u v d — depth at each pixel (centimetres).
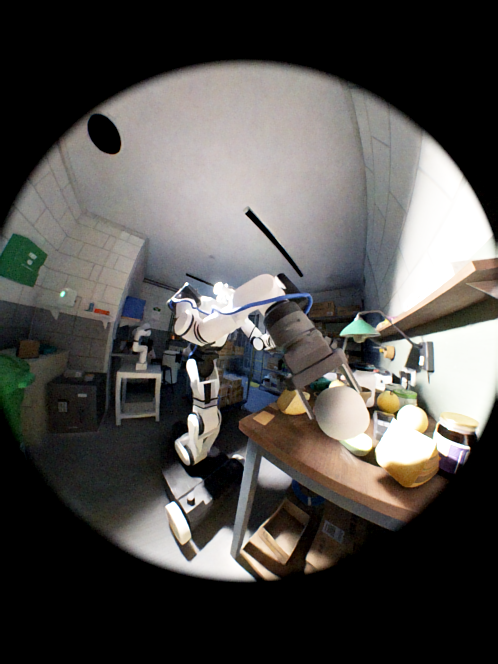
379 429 18.5
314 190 67.9
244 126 34.3
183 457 51.5
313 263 161.5
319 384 57.5
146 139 33.5
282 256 159.8
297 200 79.9
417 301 19.7
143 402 100.2
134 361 173.9
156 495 34.2
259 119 30.2
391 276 58.1
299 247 136.7
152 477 44.4
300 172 57.4
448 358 15.4
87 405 58.0
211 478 46.4
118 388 82.3
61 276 63.6
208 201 89.0
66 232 58.3
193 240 142.2
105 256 96.1
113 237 99.8
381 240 60.1
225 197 85.1
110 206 75.2
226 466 55.6
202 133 37.2
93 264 87.4
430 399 19.5
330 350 17.2
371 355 128.5
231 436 105.5
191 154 49.2
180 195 80.8
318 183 61.7
